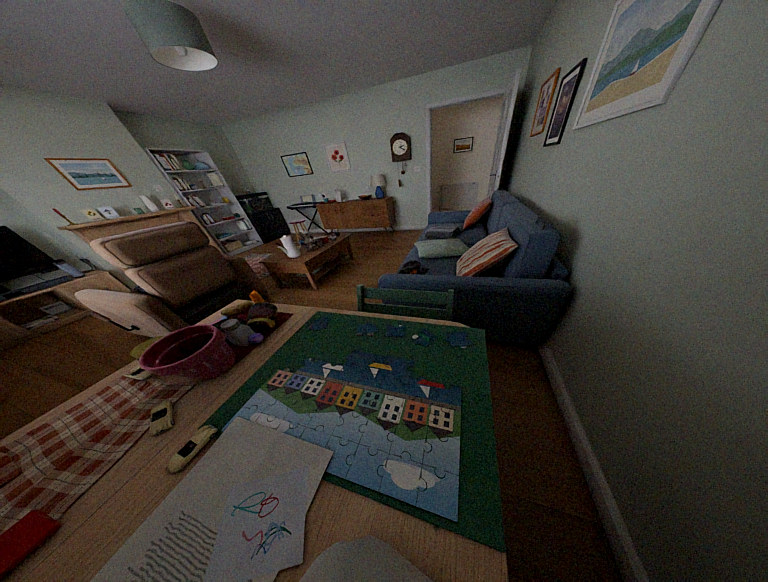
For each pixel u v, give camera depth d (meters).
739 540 0.367
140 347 0.498
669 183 0.559
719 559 0.390
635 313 0.623
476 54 2.241
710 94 0.483
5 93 1.790
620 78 0.777
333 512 0.276
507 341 1.220
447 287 1.064
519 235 1.033
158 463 0.350
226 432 0.378
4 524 0.300
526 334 1.135
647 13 0.676
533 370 1.126
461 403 0.381
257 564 0.244
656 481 0.515
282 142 3.532
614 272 0.723
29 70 1.648
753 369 0.371
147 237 1.270
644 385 0.572
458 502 0.271
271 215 4.225
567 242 1.061
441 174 4.512
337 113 3.045
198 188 3.370
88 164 2.207
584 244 0.914
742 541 0.363
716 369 0.422
